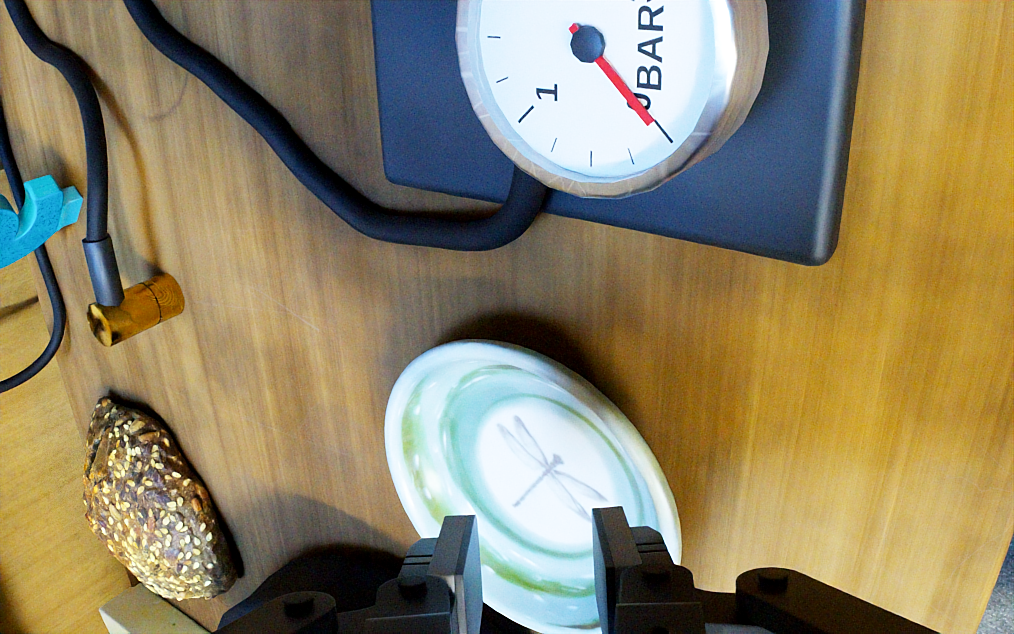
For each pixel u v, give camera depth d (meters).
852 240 0.166
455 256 0.233
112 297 0.307
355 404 0.288
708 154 0.128
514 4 0.132
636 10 0.120
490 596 0.249
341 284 0.267
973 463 0.168
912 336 0.166
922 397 0.169
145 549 0.374
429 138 0.206
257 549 0.382
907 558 0.185
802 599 0.119
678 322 0.199
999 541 0.170
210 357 0.336
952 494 0.173
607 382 0.219
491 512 0.253
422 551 0.166
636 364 0.211
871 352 0.173
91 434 0.394
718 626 0.124
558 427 0.224
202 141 0.283
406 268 0.247
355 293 0.265
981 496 0.169
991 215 0.147
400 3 0.195
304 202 0.263
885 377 0.173
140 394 0.393
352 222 0.240
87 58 0.309
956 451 0.169
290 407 0.314
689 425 0.209
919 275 0.160
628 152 0.130
